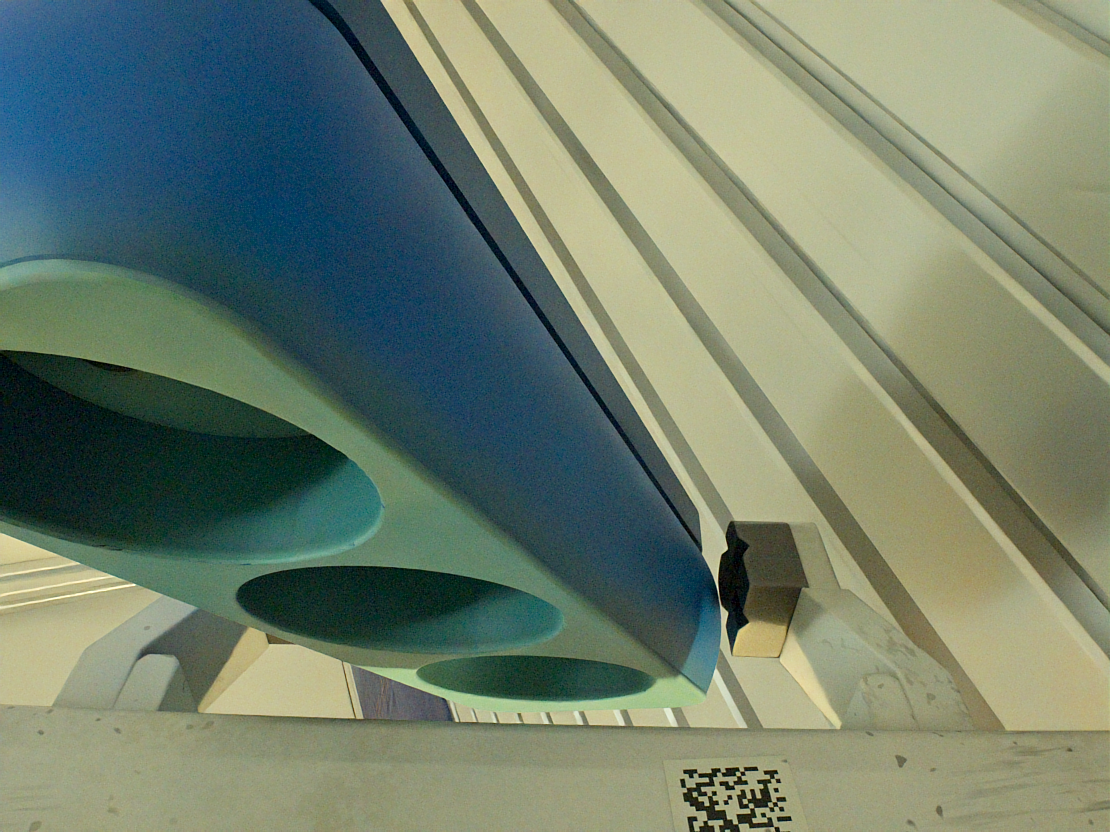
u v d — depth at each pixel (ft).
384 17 0.213
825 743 0.306
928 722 0.342
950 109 0.491
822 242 0.601
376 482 0.204
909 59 0.513
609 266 0.892
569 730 0.307
